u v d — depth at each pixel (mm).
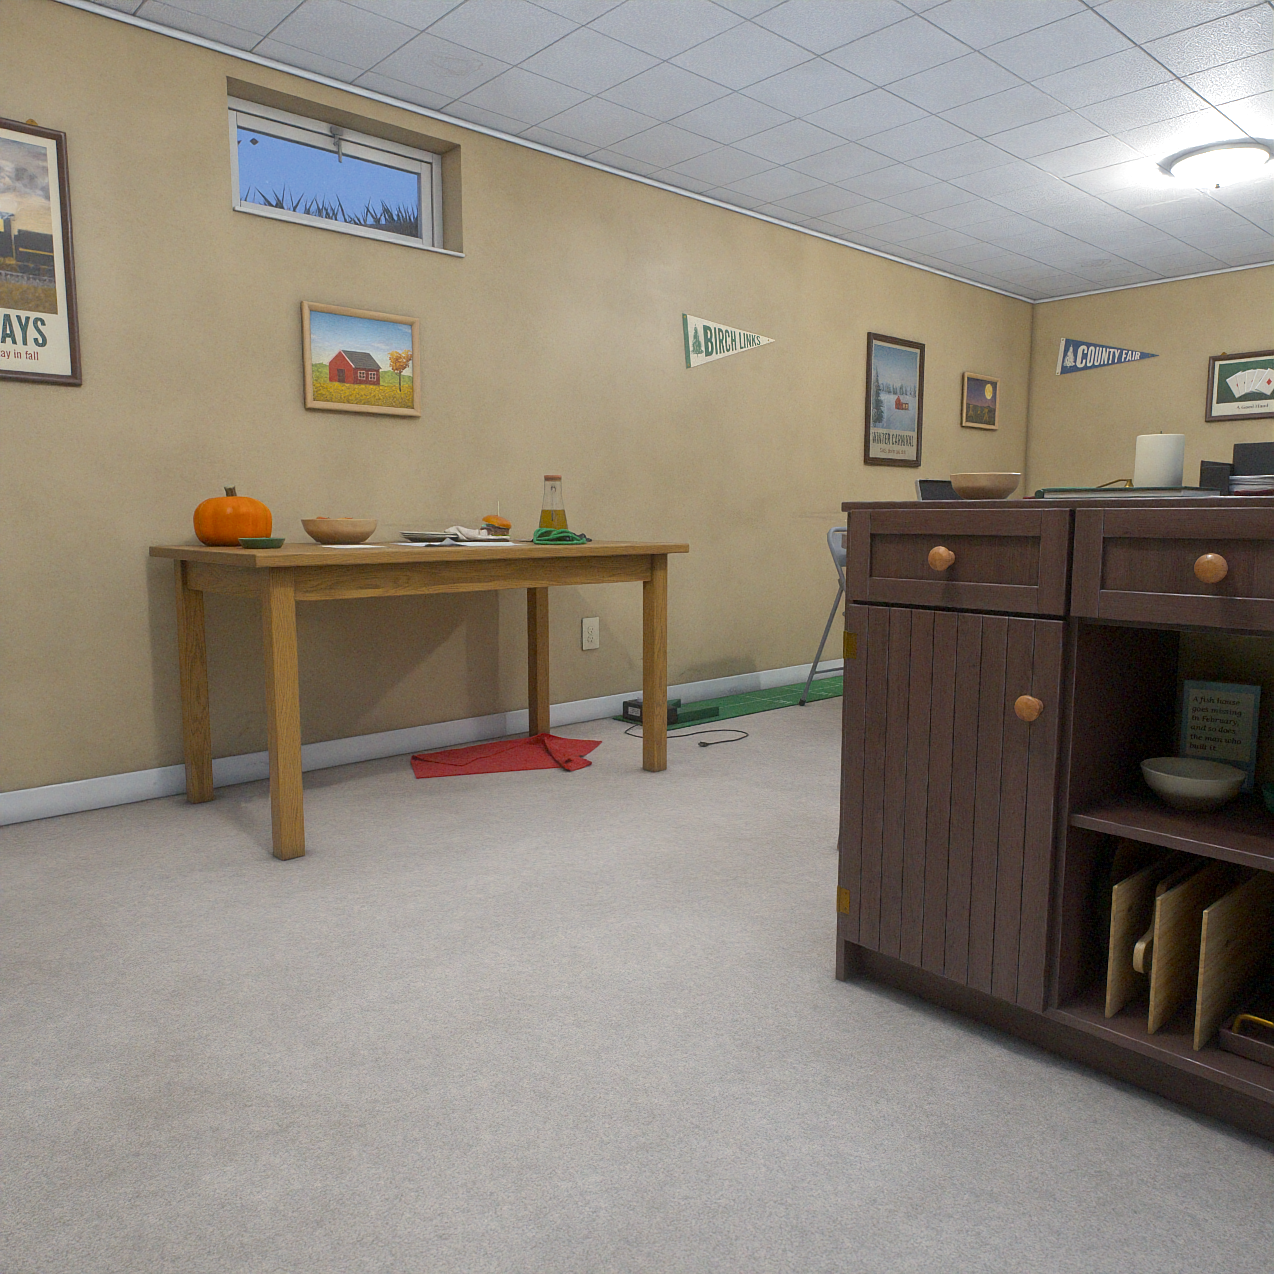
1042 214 4452
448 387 3462
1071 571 1403
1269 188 4098
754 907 2104
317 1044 1557
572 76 3060
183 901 2134
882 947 1674
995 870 1507
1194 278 5537
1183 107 3288
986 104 3265
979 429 5920
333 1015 1647
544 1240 1136
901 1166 1266
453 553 2569
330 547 2625
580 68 3006
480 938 1948
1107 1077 1467
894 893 1647
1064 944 1469
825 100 3234
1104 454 5978
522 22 2725
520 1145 1307
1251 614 1222
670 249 4110
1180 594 1282
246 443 3009
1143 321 5754
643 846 2493
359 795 2946
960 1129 1342
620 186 3902
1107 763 1518
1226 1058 1340
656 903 2125
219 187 2891
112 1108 1388
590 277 3841
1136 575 1327
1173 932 1424
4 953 1880
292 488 3118
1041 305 6191
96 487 2743
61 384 2664
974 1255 1113
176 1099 1410
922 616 1566
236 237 2936
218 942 1929
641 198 3980
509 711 3764
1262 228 4665
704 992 1728
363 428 3261
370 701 3366
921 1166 1266
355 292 3201
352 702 3322
